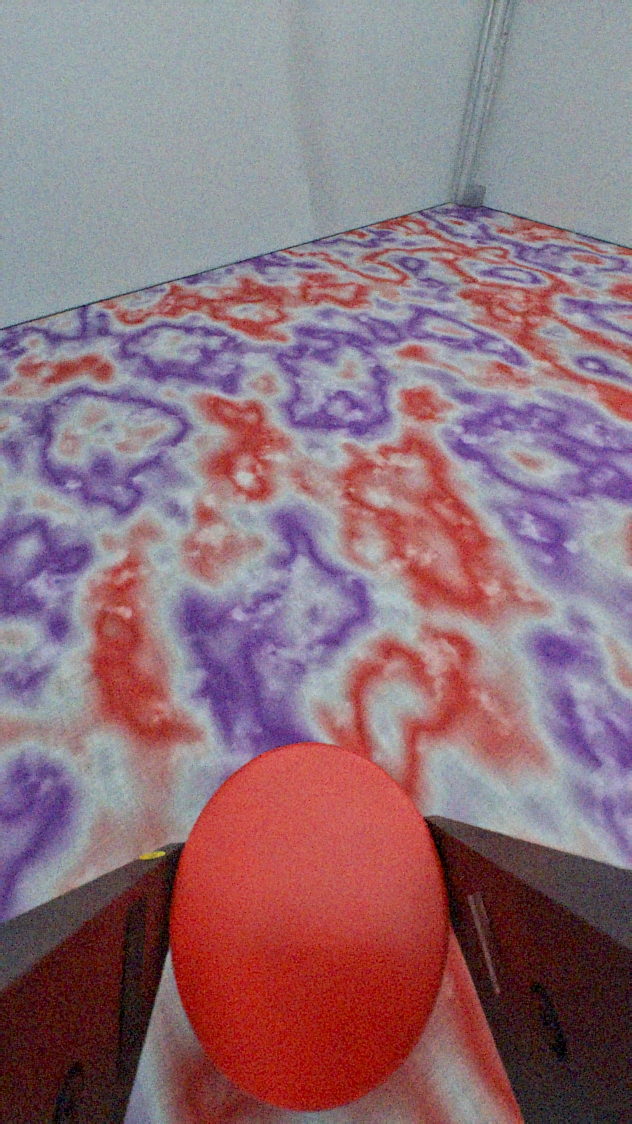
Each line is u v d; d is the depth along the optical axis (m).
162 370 0.436
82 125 0.431
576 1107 0.056
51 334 0.492
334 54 0.513
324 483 0.327
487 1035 0.151
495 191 0.708
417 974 0.094
